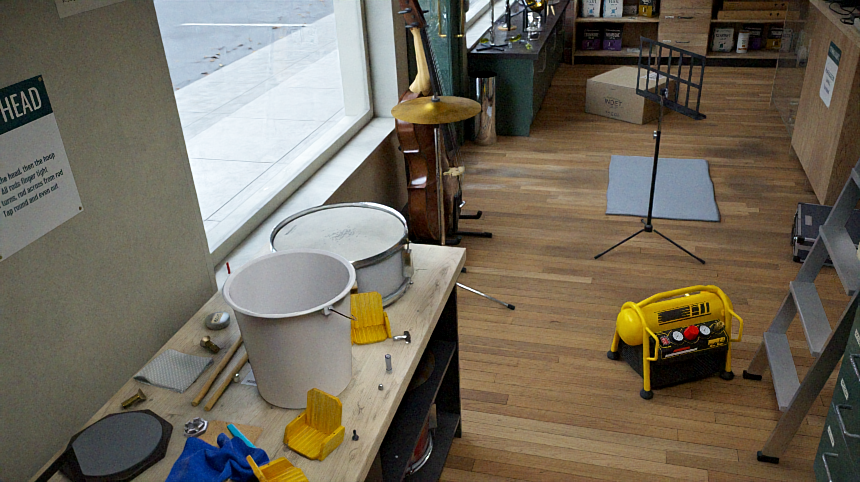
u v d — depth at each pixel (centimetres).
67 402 157.4
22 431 146.0
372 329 178.3
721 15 635.5
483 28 554.3
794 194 409.4
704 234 371.8
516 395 266.7
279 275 163.5
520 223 393.0
